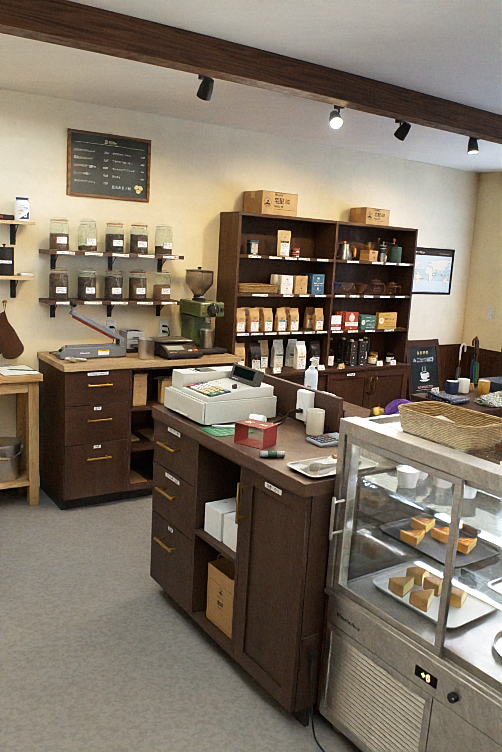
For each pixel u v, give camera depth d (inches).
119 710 89.08
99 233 166.47
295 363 199.81
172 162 173.95
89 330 169.70
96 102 157.74
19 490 163.73
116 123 163.64
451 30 94.34
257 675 91.92
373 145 197.23
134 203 170.18
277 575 87.06
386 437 74.18
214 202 183.12
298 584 82.79
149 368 158.77
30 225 156.62
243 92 140.28
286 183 195.34
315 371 128.84
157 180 172.54
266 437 92.90
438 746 70.01
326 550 83.81
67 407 149.04
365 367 210.34
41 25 89.45
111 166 164.51
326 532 83.20
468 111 139.58
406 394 234.50
